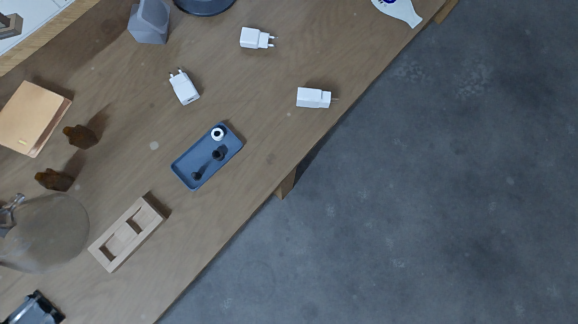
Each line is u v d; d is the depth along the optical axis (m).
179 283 0.651
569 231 1.570
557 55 1.798
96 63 0.759
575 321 1.479
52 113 0.703
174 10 0.799
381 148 1.639
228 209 0.688
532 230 1.565
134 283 0.649
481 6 1.859
